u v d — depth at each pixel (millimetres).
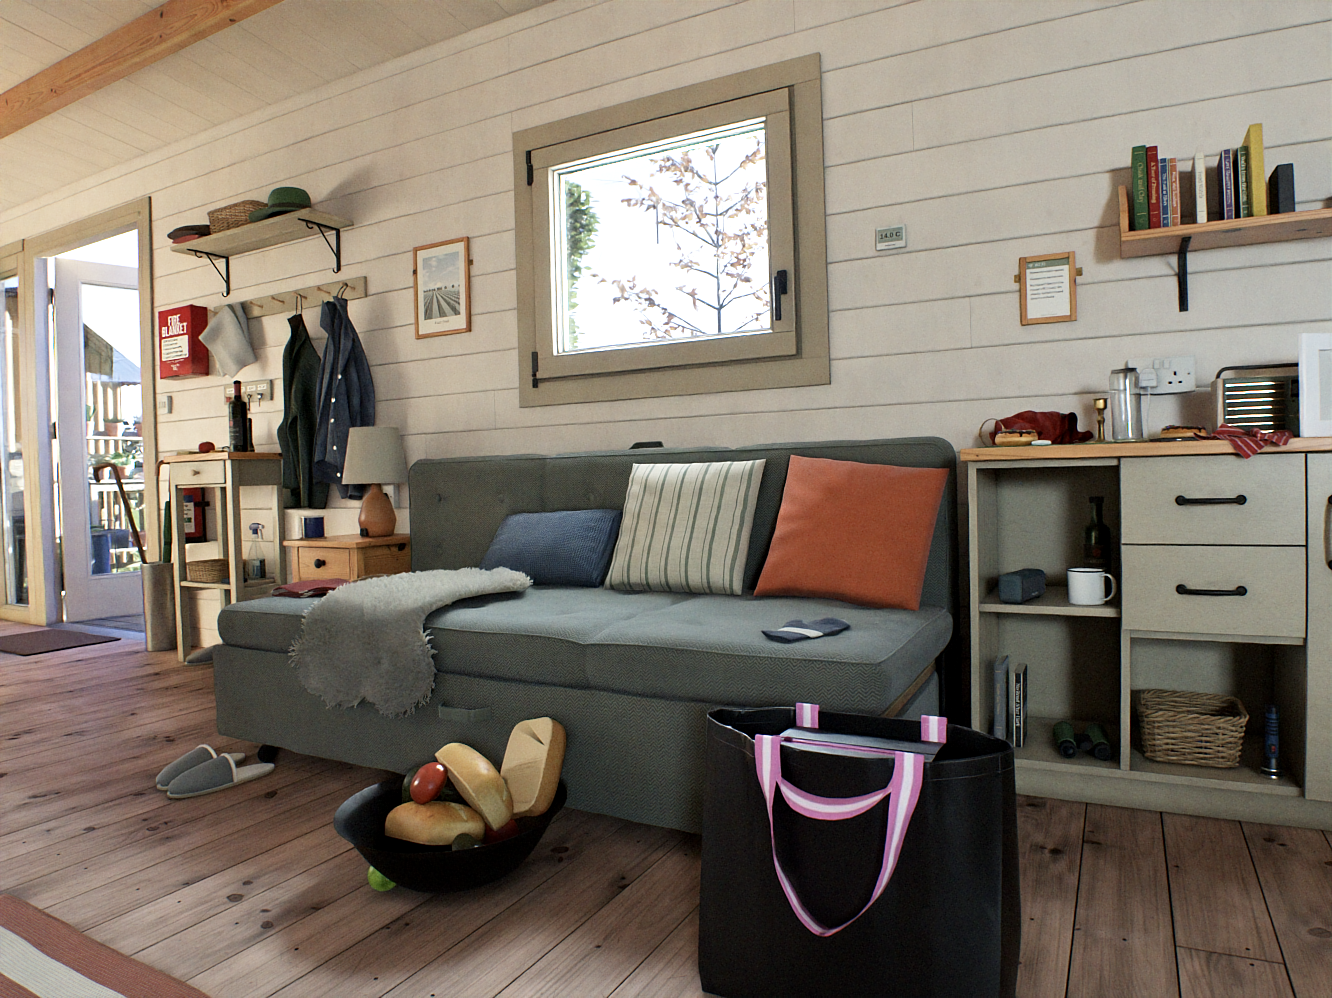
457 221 3136
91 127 3811
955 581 2164
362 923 1432
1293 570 1637
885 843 1080
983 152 2266
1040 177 2201
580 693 1765
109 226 4210
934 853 1055
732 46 2597
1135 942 1298
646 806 1696
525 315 2979
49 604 4659
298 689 2179
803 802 1101
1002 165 2244
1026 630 2241
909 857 1069
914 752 1160
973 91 2271
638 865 1639
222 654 2327
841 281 2464
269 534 3699
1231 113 1990
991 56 2245
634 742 1703
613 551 2572
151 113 3689
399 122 3260
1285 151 1940
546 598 2229
